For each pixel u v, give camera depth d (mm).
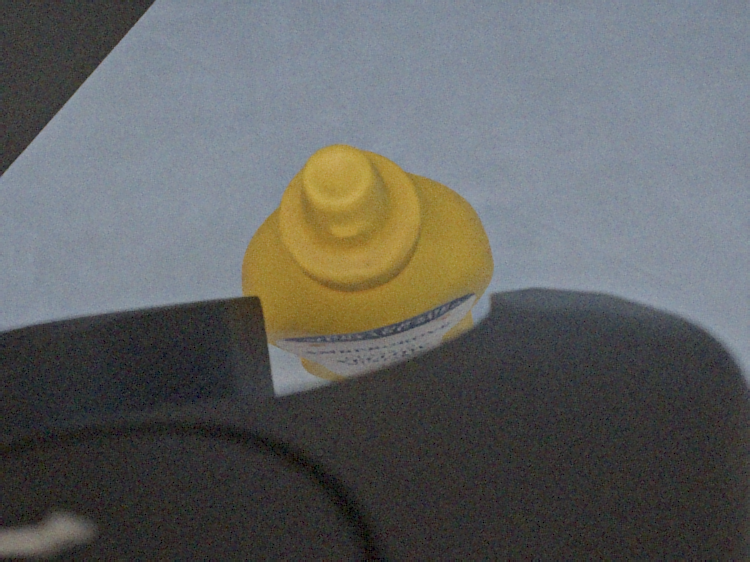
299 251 137
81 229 339
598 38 360
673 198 318
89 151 358
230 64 375
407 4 381
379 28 376
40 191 351
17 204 348
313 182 120
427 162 338
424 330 198
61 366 59
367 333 172
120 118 366
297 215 140
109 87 375
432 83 357
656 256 307
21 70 387
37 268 332
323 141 348
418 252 150
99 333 66
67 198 347
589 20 365
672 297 298
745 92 338
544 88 350
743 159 323
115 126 364
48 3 406
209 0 395
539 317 56
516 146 337
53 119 369
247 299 106
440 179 333
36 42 394
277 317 162
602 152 331
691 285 300
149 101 369
